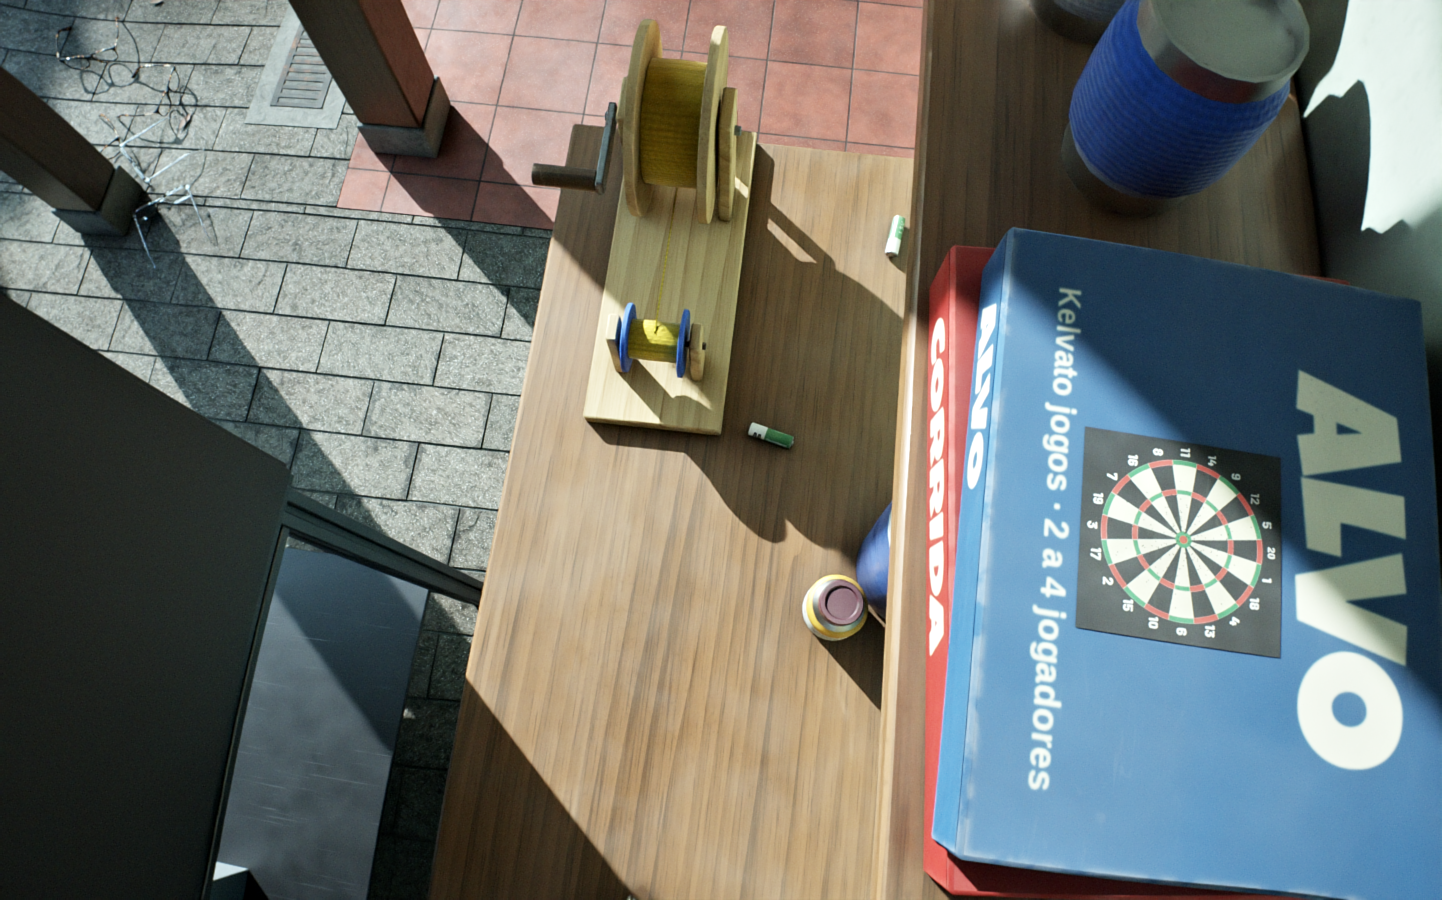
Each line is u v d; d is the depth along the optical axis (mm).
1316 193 472
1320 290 355
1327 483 331
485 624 901
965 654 321
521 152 1985
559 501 939
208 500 732
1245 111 371
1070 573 319
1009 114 477
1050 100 480
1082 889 324
